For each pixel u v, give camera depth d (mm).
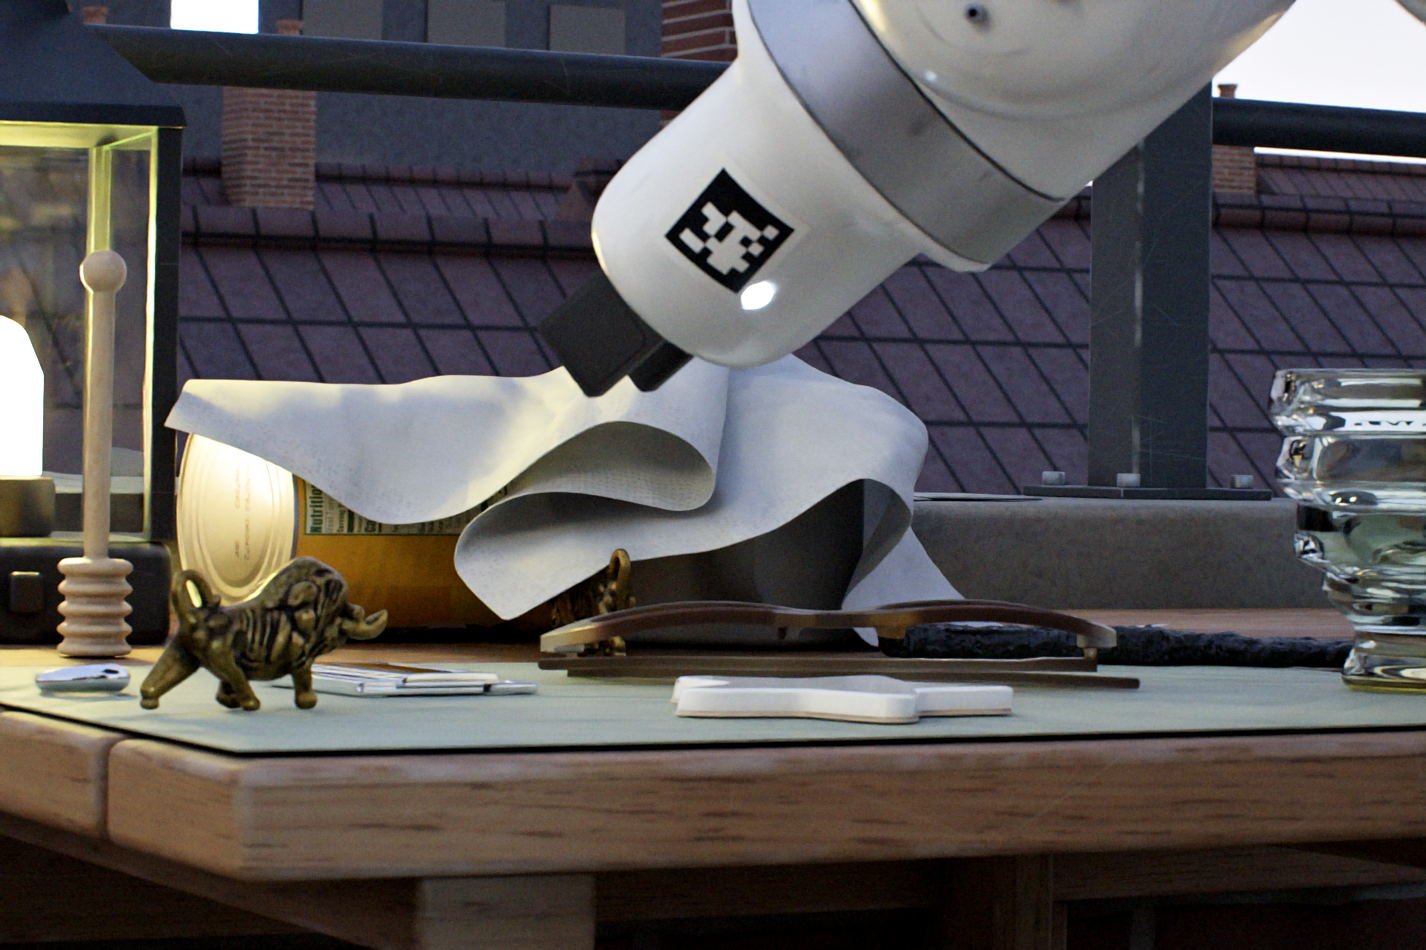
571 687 1012
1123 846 863
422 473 1205
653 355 884
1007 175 818
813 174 817
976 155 812
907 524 1190
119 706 907
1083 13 751
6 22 1195
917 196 816
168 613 1192
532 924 823
